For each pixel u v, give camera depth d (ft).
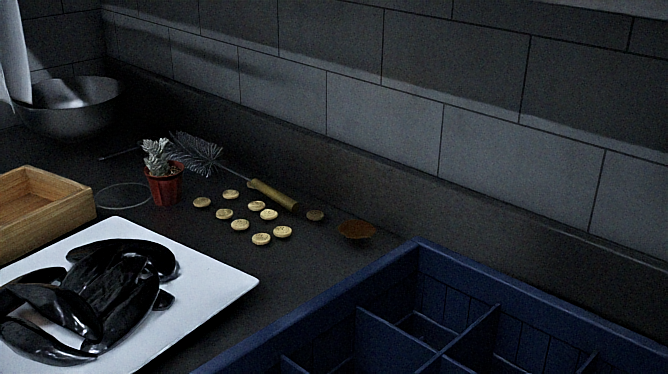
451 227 2.614
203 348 2.165
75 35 4.157
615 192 2.125
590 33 2.013
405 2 2.479
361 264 2.643
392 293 2.033
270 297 2.431
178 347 2.168
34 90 3.941
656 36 1.878
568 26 2.056
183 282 2.463
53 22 4.024
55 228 2.756
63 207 2.766
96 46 4.287
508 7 2.182
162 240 2.678
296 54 3.016
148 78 3.969
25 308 2.307
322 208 3.084
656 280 2.066
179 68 3.777
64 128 3.604
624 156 2.064
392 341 1.813
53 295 2.149
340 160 2.960
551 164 2.260
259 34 3.160
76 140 3.774
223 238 2.822
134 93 4.161
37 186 3.072
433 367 1.676
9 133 3.938
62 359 2.009
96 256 2.392
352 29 2.718
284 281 2.528
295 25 2.957
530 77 2.209
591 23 2.001
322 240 2.814
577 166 2.192
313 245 2.776
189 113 3.760
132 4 3.923
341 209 3.076
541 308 1.793
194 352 2.147
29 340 2.045
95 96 4.119
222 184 3.312
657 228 2.062
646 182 2.040
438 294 2.071
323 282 2.524
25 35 3.923
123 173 3.423
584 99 2.097
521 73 2.228
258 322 2.295
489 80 2.328
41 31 3.987
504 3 2.188
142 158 3.606
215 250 2.731
